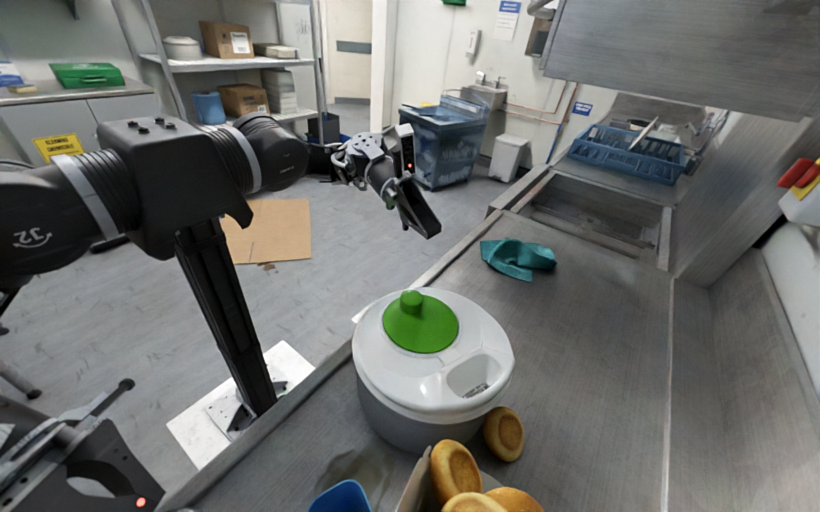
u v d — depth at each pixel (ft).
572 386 1.938
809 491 1.197
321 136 9.639
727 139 3.610
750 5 1.968
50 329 5.053
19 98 4.810
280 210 8.522
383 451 1.551
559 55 2.649
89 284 5.867
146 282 6.042
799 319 1.764
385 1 11.276
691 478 1.552
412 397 1.293
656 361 2.154
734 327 2.152
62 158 1.108
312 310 5.886
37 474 0.736
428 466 1.128
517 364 2.027
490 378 1.423
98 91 5.505
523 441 1.577
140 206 1.241
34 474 0.733
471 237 3.097
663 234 3.610
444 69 11.786
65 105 5.223
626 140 6.857
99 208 1.132
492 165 11.469
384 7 11.398
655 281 2.879
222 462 1.417
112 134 1.200
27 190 0.990
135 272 6.222
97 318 5.300
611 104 9.374
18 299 5.451
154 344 5.019
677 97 2.349
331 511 1.244
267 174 1.641
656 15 2.221
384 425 1.577
